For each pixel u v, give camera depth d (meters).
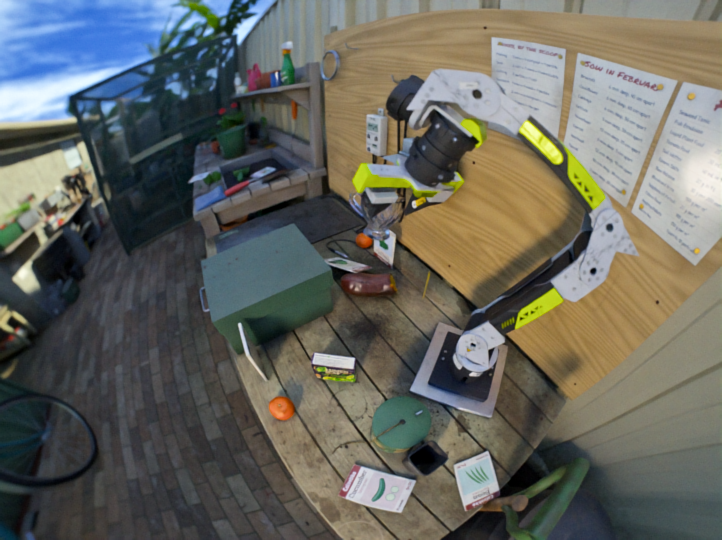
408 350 0.576
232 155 1.331
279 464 0.912
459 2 0.276
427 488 0.330
